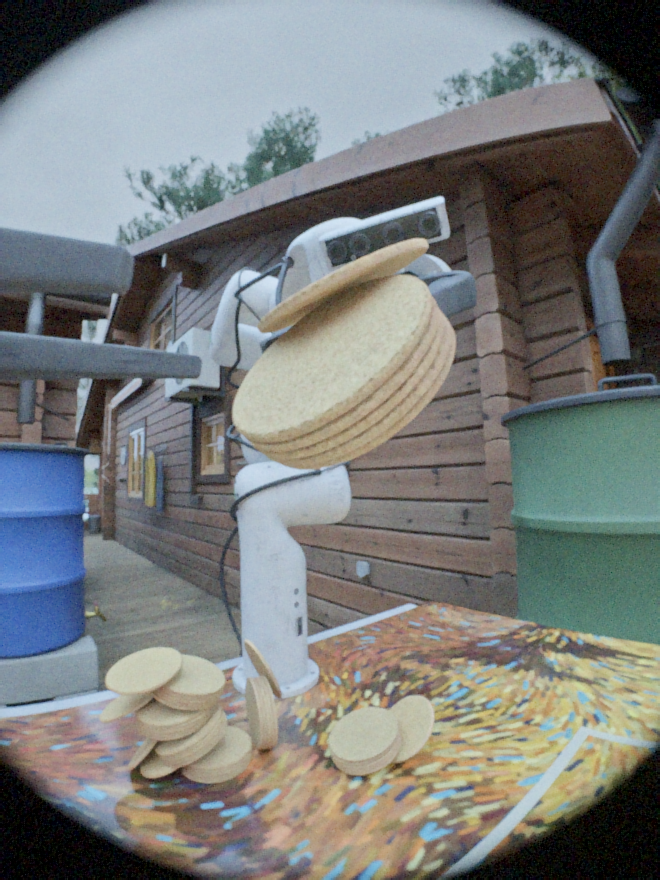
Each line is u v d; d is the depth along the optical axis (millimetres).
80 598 1779
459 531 1833
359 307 129
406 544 2070
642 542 763
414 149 1479
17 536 1533
